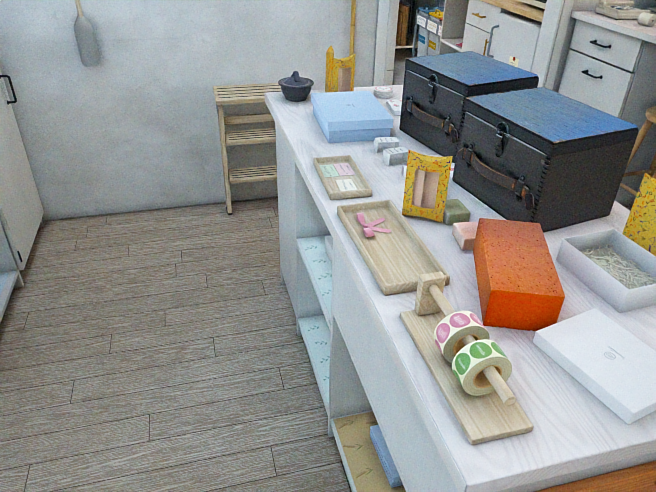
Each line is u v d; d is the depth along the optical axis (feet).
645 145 9.217
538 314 2.852
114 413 5.708
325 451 5.381
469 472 2.196
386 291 3.127
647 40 7.908
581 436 2.355
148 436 5.479
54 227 8.770
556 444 2.318
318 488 5.046
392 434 3.379
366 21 8.555
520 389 2.572
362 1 8.377
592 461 2.311
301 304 6.502
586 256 3.458
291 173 5.750
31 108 7.971
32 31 7.456
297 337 6.744
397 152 4.614
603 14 9.029
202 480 5.086
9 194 7.171
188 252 8.258
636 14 8.743
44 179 8.569
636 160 9.346
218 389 6.014
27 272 7.739
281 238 7.081
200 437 5.484
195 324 6.901
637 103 8.701
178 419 5.663
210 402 5.860
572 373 2.642
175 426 5.588
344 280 4.086
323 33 8.482
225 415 5.720
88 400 5.844
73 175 8.654
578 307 3.097
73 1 7.393
